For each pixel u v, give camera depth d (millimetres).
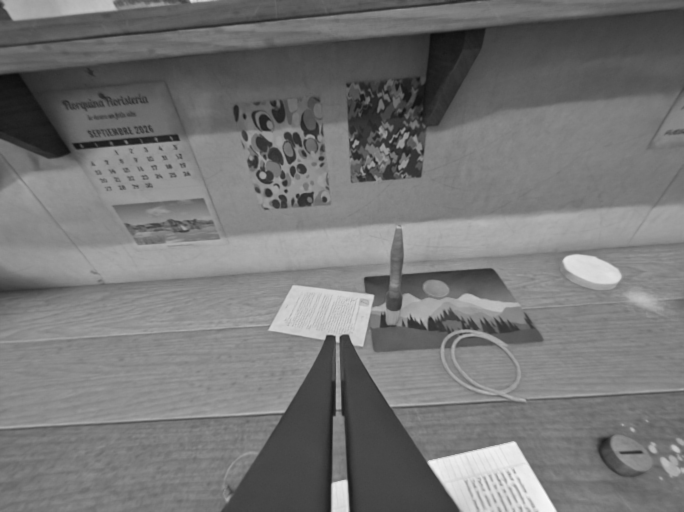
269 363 504
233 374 492
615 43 438
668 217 640
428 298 596
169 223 619
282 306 610
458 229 648
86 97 466
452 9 278
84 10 401
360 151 531
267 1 271
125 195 576
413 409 423
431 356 491
